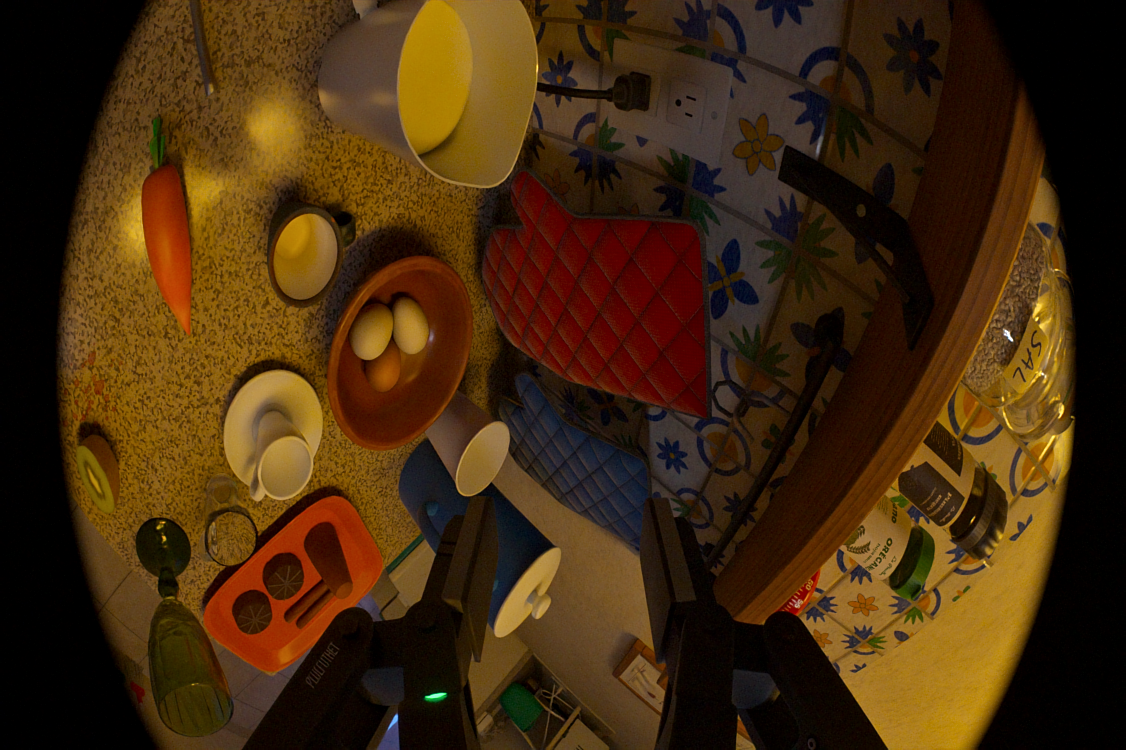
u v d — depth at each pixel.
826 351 0.227
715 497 0.436
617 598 0.766
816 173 0.220
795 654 0.060
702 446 0.419
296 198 0.260
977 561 0.185
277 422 0.280
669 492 0.493
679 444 0.444
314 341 0.329
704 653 0.066
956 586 0.210
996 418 0.155
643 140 0.315
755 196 0.267
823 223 0.235
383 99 0.160
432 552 1.667
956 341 0.093
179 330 0.197
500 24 0.200
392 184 0.338
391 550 0.553
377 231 0.346
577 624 1.050
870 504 0.149
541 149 0.400
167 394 0.197
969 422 0.179
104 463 0.120
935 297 0.110
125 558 0.157
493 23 0.202
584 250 0.315
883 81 0.155
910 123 0.153
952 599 0.216
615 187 0.358
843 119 0.190
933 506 0.151
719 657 0.064
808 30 0.178
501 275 0.416
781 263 0.274
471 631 0.083
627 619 0.783
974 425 0.175
